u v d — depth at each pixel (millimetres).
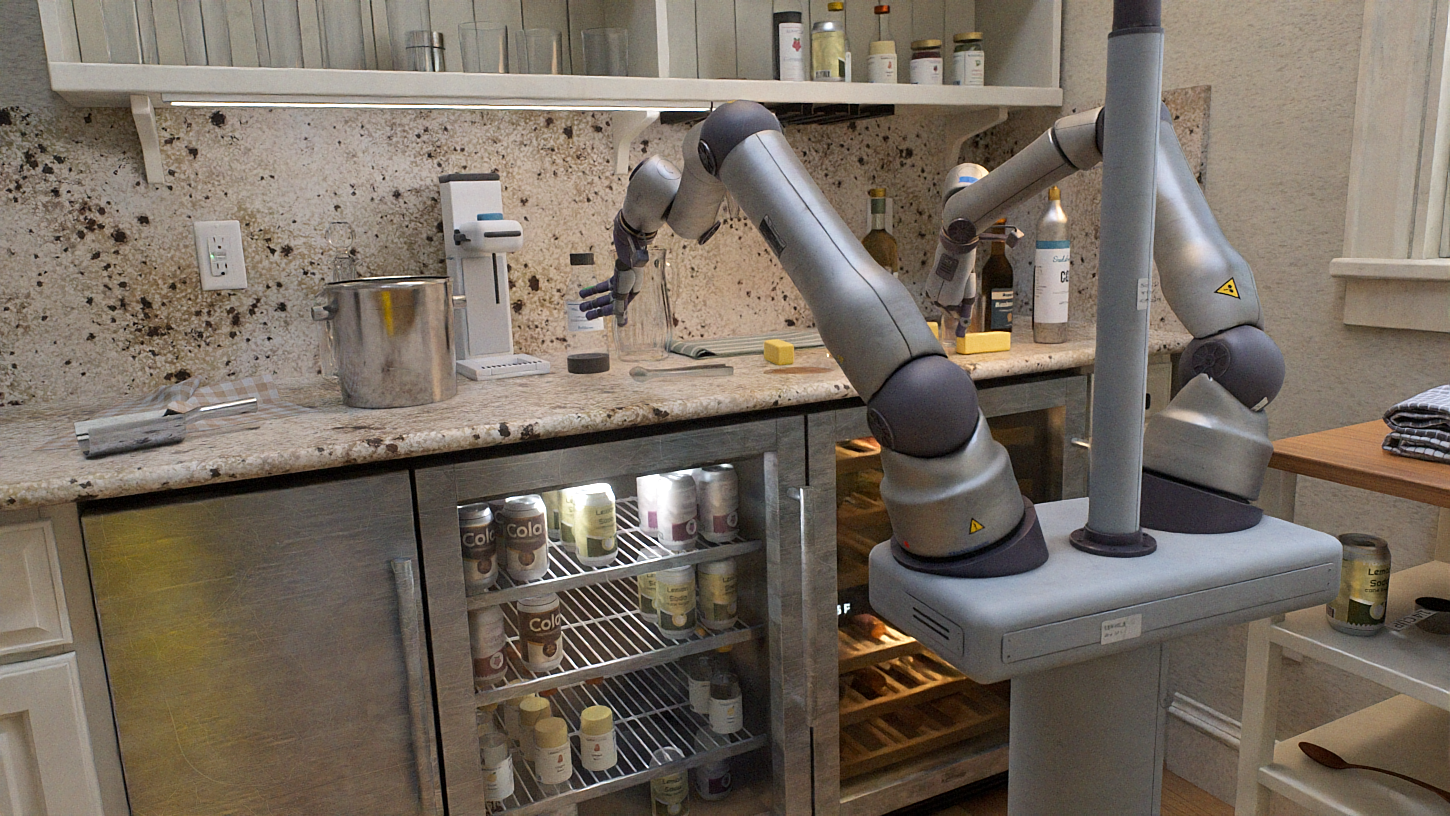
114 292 1648
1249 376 1139
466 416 1396
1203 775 2044
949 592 994
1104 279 1040
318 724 1340
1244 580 1054
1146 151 998
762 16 2095
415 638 1319
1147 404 1910
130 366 1676
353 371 1465
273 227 1738
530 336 1973
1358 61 1622
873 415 1031
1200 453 1140
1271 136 1768
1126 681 1080
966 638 959
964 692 2152
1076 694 1093
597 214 1993
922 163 2320
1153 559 1056
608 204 2000
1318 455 1269
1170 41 1926
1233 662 1969
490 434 1333
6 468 1185
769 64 2120
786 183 1087
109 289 1645
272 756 1320
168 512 1217
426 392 1488
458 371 1777
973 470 1012
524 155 1910
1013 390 1792
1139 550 1065
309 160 1746
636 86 1728
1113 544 1078
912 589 1044
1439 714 1513
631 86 1724
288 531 1282
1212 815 1963
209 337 1722
